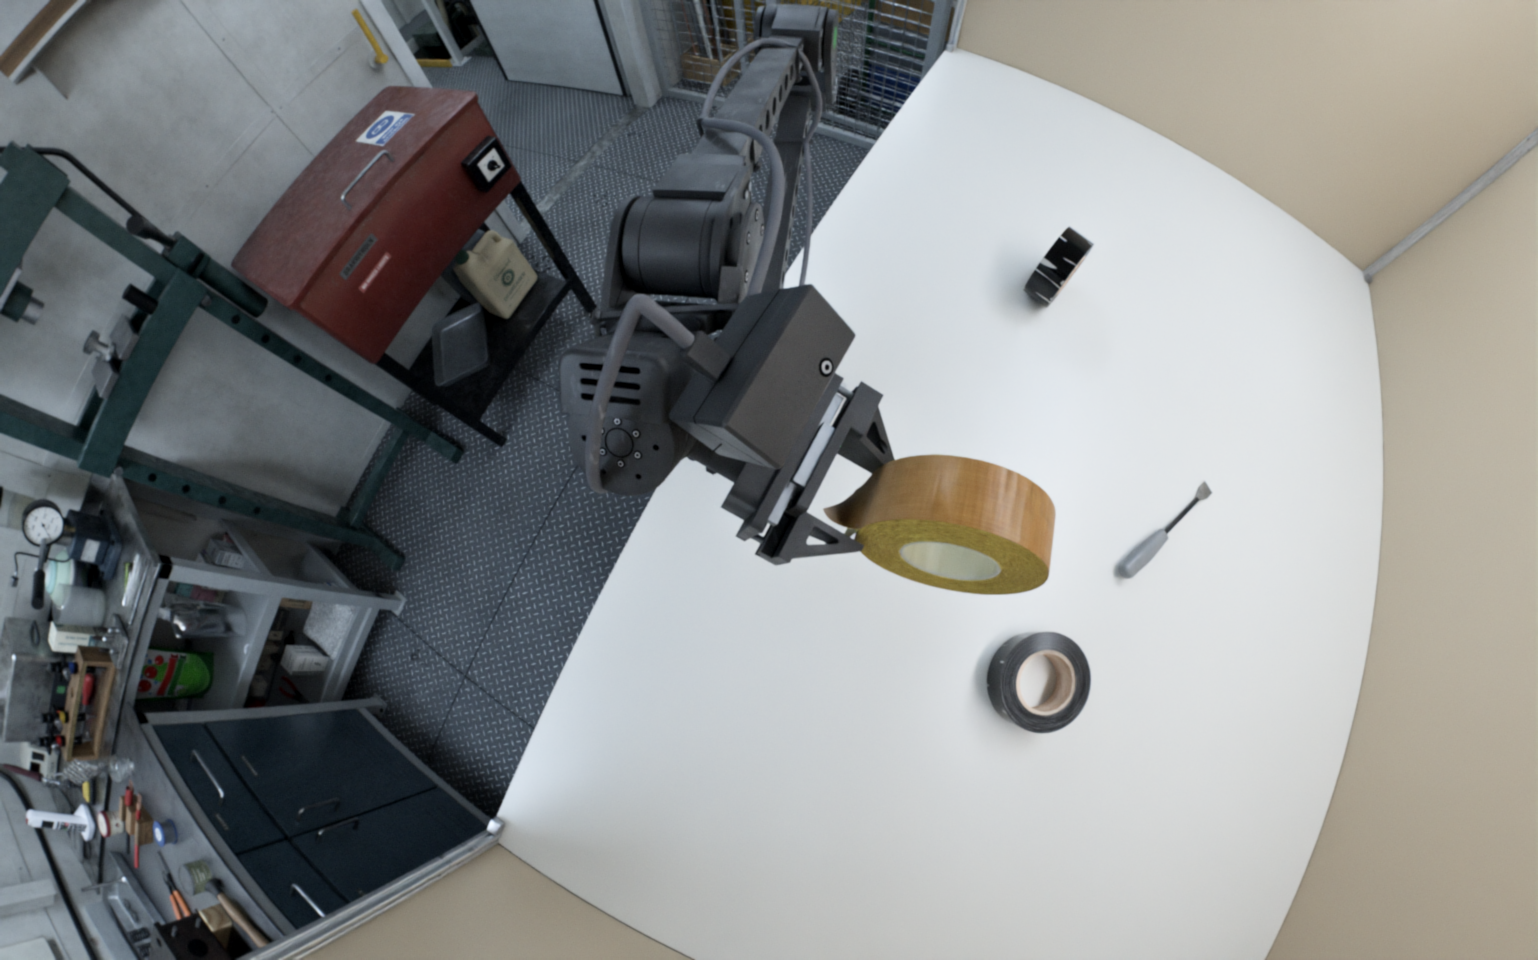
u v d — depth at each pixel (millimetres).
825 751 628
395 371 1035
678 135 1944
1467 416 532
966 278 811
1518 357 420
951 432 739
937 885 579
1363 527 703
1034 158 900
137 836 397
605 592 678
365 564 1461
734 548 695
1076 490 718
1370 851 448
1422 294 678
